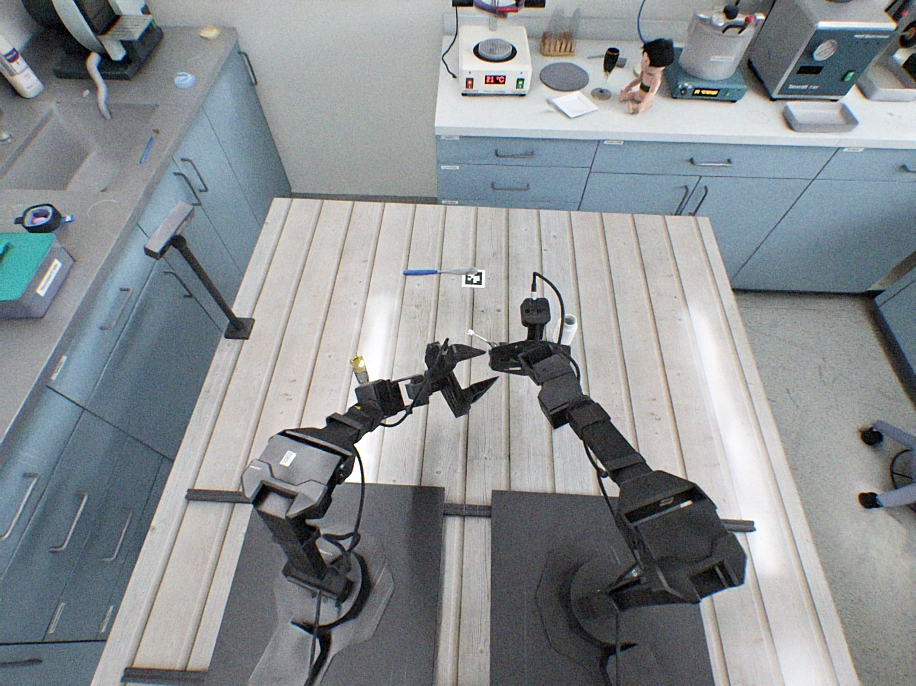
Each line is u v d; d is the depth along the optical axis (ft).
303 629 2.547
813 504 5.824
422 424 3.432
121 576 4.329
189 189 5.193
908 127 5.059
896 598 5.289
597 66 5.635
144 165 4.588
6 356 3.446
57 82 5.325
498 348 2.755
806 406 6.526
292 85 6.656
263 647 2.630
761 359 6.918
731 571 1.535
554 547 2.922
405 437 3.378
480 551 2.984
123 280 4.229
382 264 4.236
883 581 5.378
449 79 5.449
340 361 3.702
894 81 5.440
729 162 5.224
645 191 5.669
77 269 3.888
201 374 5.558
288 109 6.970
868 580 5.382
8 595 3.233
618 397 3.565
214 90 5.635
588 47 5.866
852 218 5.926
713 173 5.417
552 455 3.320
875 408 6.522
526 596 2.778
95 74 5.105
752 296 7.535
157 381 4.752
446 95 5.278
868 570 5.437
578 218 4.574
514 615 2.726
